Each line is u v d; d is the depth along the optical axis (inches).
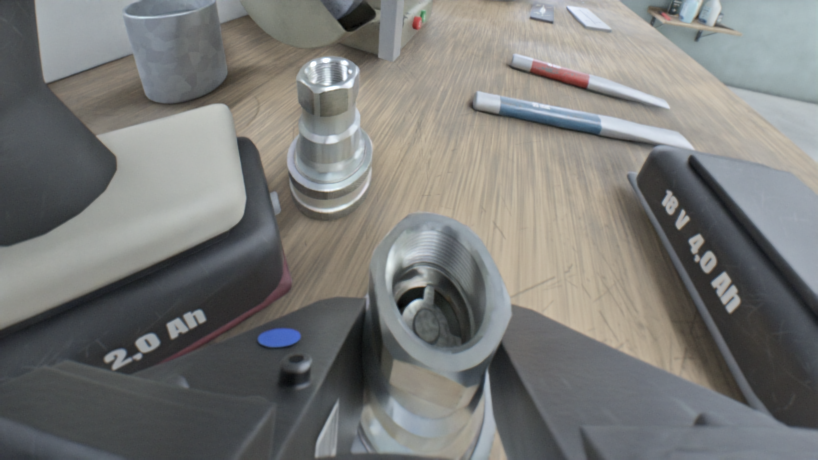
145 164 3.76
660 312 4.26
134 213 3.10
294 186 5.94
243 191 3.82
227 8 15.73
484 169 7.24
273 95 9.80
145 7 9.45
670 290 4.56
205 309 3.44
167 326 3.17
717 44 71.39
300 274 4.79
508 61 13.12
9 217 2.51
